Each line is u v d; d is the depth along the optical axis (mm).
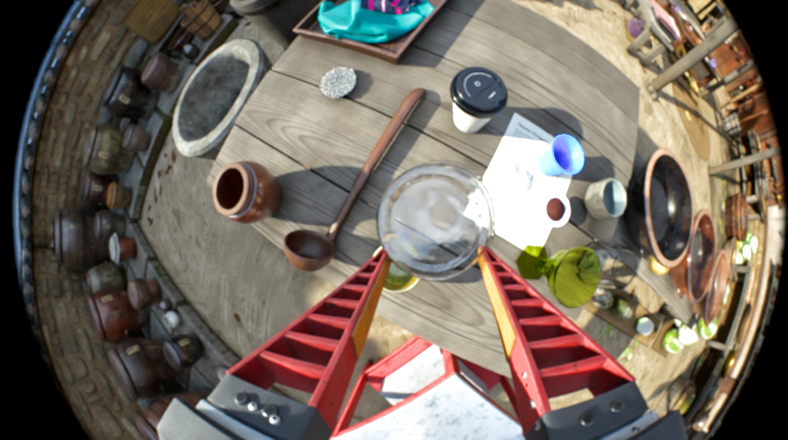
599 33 997
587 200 374
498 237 412
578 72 417
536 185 410
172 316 925
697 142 822
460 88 317
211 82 661
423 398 443
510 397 649
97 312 527
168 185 1213
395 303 420
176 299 1041
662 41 582
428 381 724
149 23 669
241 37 1257
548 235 402
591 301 898
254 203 355
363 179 422
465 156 429
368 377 842
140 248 1086
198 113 669
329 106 464
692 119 836
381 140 423
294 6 542
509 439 404
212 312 1097
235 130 486
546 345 59
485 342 397
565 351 59
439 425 431
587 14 1016
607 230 386
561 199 369
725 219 697
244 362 55
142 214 1245
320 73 474
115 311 699
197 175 1178
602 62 411
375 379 839
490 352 394
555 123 415
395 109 448
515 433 405
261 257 1084
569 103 415
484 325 400
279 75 487
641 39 752
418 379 728
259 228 458
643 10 640
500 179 418
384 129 447
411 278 387
